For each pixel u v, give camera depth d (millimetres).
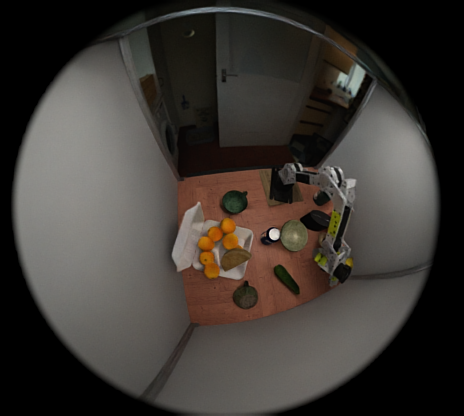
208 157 1692
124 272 197
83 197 126
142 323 179
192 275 549
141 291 230
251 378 110
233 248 521
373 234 369
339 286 475
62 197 81
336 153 576
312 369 75
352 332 120
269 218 652
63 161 77
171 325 293
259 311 483
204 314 478
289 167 546
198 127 1878
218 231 566
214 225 607
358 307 211
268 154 1730
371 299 191
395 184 223
